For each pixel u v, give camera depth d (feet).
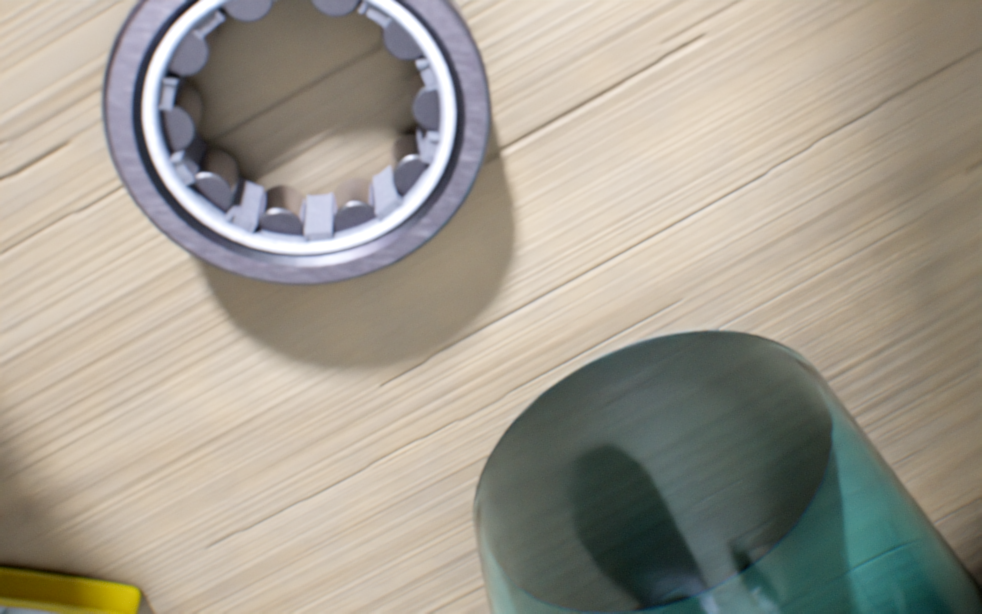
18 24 0.495
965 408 0.838
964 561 0.965
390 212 0.538
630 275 0.673
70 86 0.518
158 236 0.575
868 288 0.734
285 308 0.621
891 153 0.673
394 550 0.758
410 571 0.775
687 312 0.703
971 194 0.711
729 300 0.706
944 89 0.656
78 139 0.534
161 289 0.593
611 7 0.569
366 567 0.761
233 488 0.687
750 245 0.685
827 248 0.704
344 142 0.572
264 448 0.675
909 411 0.821
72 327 0.592
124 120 0.471
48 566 0.685
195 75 0.531
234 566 0.727
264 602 0.754
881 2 0.610
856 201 0.688
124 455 0.650
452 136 0.520
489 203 0.617
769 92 0.624
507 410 0.710
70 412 0.623
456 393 0.690
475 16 0.552
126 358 0.612
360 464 0.703
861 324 0.752
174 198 0.503
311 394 0.661
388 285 0.630
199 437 0.657
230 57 0.531
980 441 0.868
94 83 0.520
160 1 0.447
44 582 0.676
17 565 0.678
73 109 0.524
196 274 0.593
